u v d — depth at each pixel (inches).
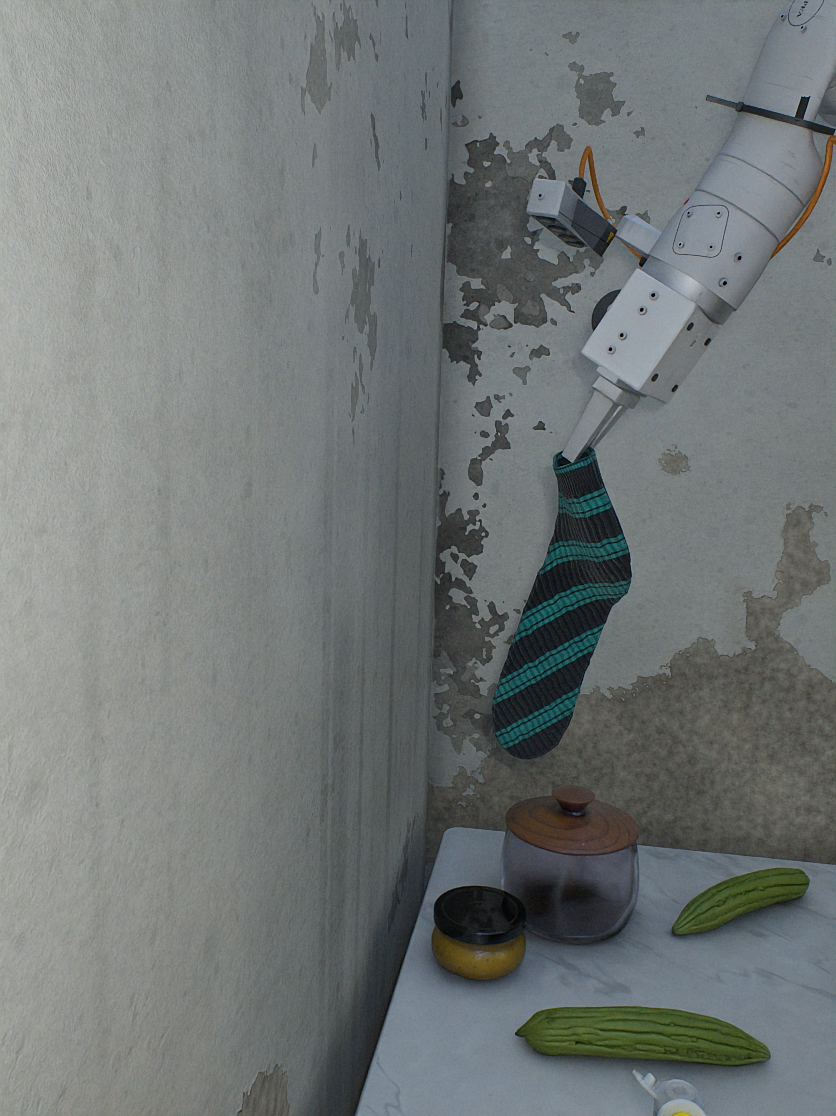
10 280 10.10
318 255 21.84
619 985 31.90
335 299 23.57
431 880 38.77
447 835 43.02
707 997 31.38
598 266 40.96
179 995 15.90
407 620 37.17
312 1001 25.14
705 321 25.51
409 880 41.50
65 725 11.73
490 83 40.61
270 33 17.79
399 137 30.43
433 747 45.39
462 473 43.25
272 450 19.26
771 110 23.29
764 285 39.96
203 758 16.40
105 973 13.17
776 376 40.41
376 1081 26.92
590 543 26.66
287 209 19.38
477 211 41.47
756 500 41.28
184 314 14.60
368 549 29.12
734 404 40.85
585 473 25.92
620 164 40.22
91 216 11.69
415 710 40.54
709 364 40.79
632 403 27.19
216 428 16.17
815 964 33.53
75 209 11.32
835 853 42.93
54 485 11.19
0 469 10.11
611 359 25.15
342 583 25.96
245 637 18.24
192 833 16.08
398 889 38.58
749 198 23.76
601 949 34.06
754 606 41.94
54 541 11.25
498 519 43.28
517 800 45.08
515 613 43.78
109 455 12.48
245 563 18.01
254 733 19.09
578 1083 27.09
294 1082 23.73
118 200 12.35
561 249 41.11
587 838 33.90
